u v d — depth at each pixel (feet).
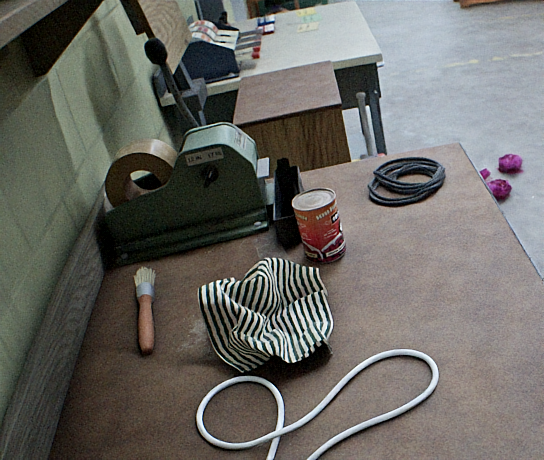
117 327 3.402
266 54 6.886
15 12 1.538
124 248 3.893
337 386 2.906
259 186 3.980
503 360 3.010
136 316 3.466
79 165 3.921
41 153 3.359
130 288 3.689
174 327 3.363
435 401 2.839
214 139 3.789
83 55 4.205
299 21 8.019
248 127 4.837
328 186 4.466
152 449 2.706
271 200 4.139
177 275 3.752
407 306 3.362
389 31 18.196
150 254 3.908
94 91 4.366
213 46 6.116
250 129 4.850
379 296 3.443
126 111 5.095
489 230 3.872
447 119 12.499
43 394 2.763
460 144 4.854
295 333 3.226
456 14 19.248
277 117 4.848
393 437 2.696
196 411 2.872
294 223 3.827
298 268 3.397
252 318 3.136
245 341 2.985
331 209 3.554
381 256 3.734
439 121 12.448
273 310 3.330
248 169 3.883
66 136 3.757
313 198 3.594
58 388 2.928
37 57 3.277
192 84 5.108
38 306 3.072
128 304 3.563
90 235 3.697
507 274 3.520
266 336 3.183
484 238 3.808
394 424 2.751
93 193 4.110
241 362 3.081
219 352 3.112
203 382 3.018
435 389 2.895
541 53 15.526
